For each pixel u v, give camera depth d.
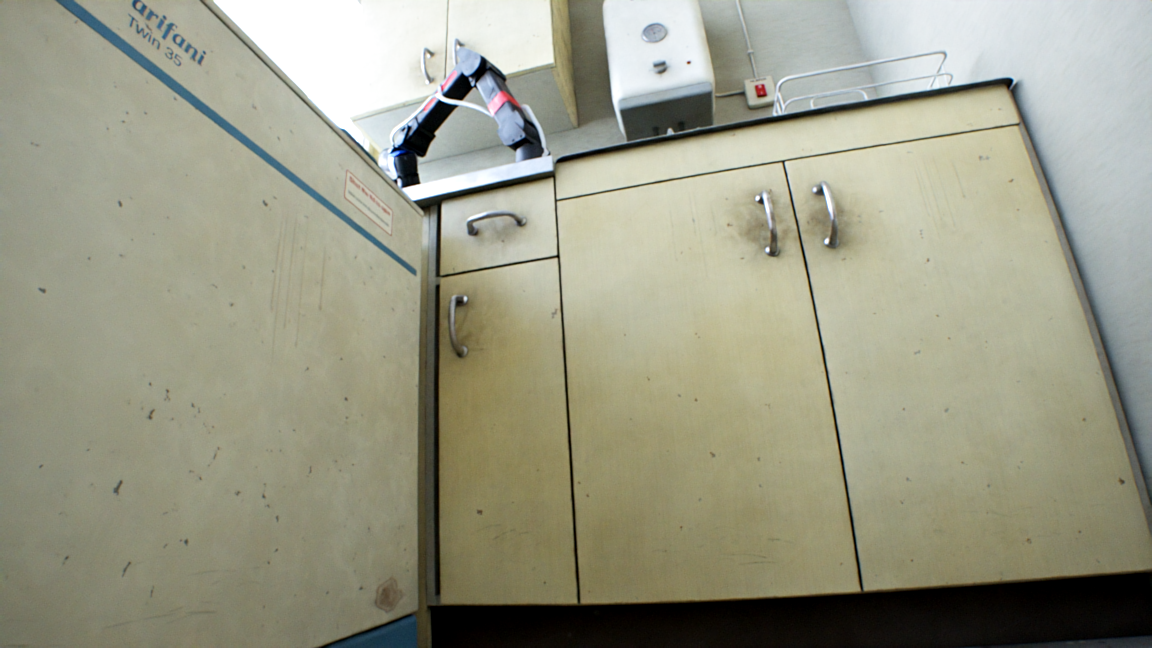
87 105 0.402
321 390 0.656
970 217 0.779
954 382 0.730
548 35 1.375
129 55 0.440
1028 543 0.657
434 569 0.874
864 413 0.752
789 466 0.761
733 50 1.534
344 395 0.700
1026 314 0.726
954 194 0.794
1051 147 0.756
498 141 1.637
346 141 0.767
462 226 1.010
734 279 0.852
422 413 0.951
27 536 0.331
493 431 0.890
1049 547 0.649
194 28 0.512
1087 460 0.661
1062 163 0.738
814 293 0.813
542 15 1.399
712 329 0.841
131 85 0.441
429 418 0.945
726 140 0.917
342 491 0.669
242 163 0.564
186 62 0.500
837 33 1.463
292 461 0.591
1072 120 0.704
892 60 0.916
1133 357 0.652
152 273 0.448
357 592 0.667
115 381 0.406
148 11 0.462
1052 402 0.690
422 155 1.364
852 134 0.861
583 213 0.951
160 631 0.411
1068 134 0.716
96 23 0.412
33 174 0.359
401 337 0.862
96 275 0.399
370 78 1.506
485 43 1.425
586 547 0.805
